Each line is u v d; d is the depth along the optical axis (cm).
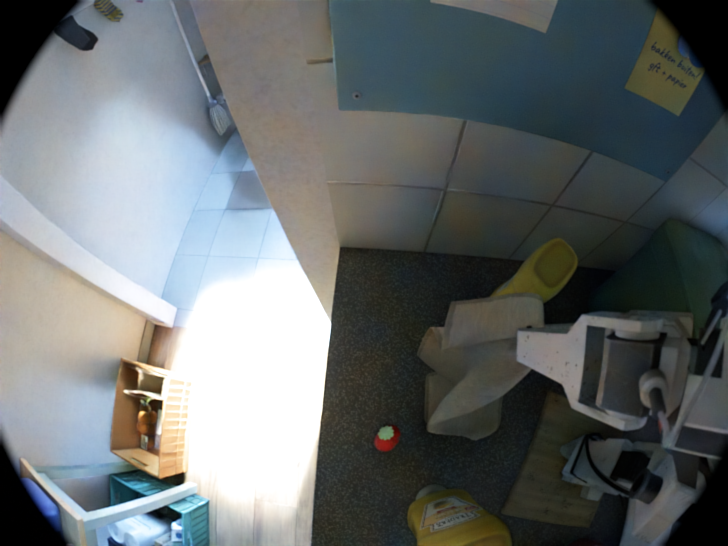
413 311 35.3
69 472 48.9
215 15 11.6
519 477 25.3
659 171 16.4
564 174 21.7
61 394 60.7
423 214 30.8
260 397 113.8
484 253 37.3
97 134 72.5
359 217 32.4
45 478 34.6
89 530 30.8
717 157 11.3
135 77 82.1
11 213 34.4
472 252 37.4
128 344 106.3
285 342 124.5
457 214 30.1
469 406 21.9
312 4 11.4
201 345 123.2
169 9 80.3
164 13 78.7
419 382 31.6
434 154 22.6
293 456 103.3
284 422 109.5
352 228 34.6
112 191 89.8
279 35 13.8
